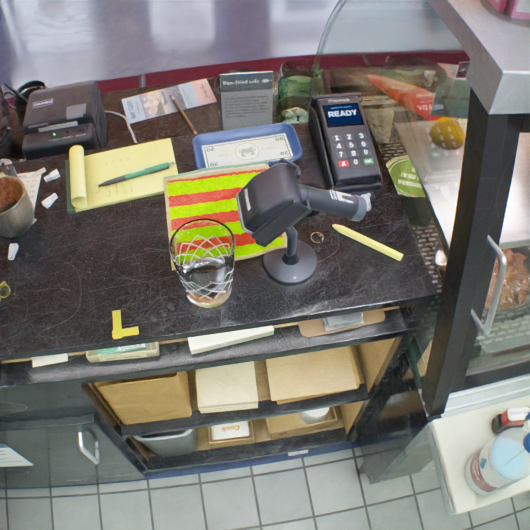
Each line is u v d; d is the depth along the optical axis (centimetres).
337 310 81.5
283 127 101.6
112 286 83.8
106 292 83.2
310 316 81.5
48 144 99.0
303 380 120.4
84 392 93.4
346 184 92.4
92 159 97.8
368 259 86.4
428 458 126.5
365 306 81.9
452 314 79.4
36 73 262.0
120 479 144.1
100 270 85.4
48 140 99.3
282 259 84.5
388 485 153.1
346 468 156.4
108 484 153.2
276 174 70.5
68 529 144.7
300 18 285.3
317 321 93.0
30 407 96.5
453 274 77.3
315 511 149.3
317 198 72.5
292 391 119.0
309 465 157.1
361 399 122.4
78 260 86.4
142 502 150.5
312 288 83.6
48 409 98.4
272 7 292.0
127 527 146.1
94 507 149.0
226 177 94.8
